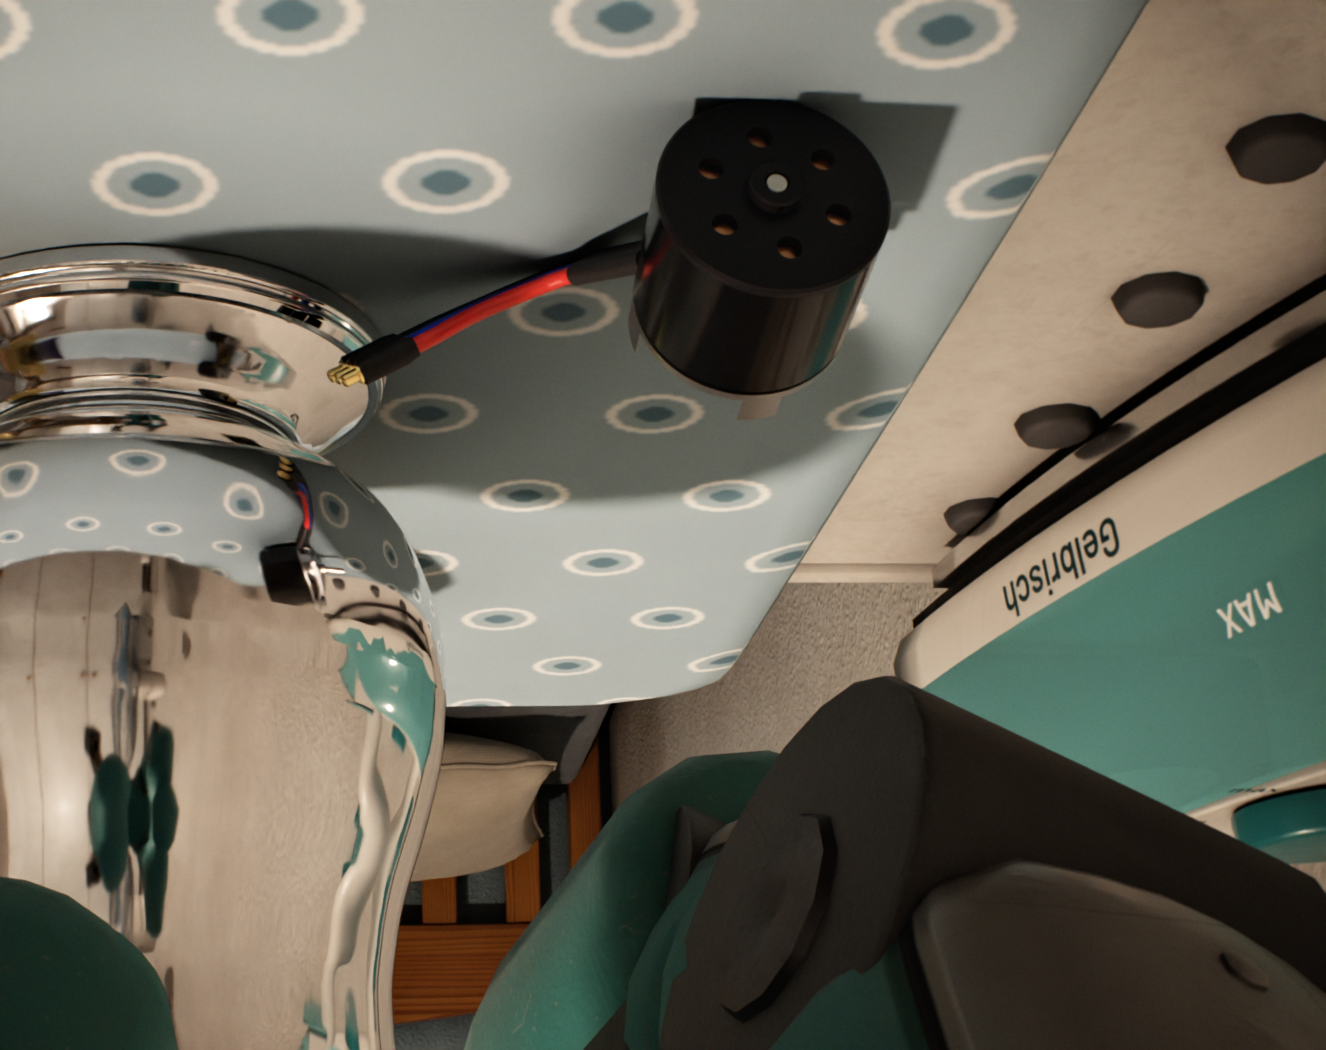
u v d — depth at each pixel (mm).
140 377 284
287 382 295
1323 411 329
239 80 235
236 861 254
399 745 273
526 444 352
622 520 391
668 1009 90
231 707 253
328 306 289
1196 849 77
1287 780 368
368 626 269
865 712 82
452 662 488
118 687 249
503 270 286
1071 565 404
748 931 83
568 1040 104
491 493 375
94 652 249
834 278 231
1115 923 66
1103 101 278
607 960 101
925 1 219
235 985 251
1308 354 335
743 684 1759
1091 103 278
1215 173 297
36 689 248
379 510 286
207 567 255
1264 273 331
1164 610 376
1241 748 368
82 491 257
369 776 268
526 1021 108
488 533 397
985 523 438
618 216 271
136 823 249
